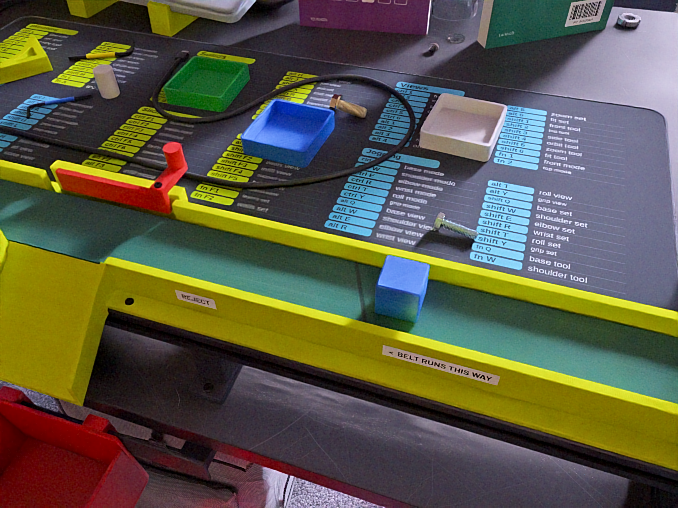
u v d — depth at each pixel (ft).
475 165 1.742
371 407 1.199
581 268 1.442
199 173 1.739
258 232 1.210
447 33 2.380
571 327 1.043
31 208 1.300
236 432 1.166
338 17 2.394
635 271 1.432
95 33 2.406
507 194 1.645
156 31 2.415
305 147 1.805
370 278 1.134
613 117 1.905
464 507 1.056
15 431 1.433
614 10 2.494
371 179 1.704
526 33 2.283
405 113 1.948
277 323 1.071
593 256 1.470
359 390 1.078
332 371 1.048
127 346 1.318
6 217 1.280
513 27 2.247
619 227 1.542
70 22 2.481
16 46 2.334
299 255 1.182
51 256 1.202
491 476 1.095
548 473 1.097
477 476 1.095
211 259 1.179
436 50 2.269
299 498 3.495
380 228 1.557
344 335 1.026
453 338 1.031
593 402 0.926
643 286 1.398
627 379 0.967
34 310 1.190
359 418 1.182
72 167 1.338
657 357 0.996
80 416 2.696
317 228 1.561
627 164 1.730
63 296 1.180
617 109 1.938
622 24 2.384
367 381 1.033
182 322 1.116
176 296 1.122
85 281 1.176
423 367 1.015
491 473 1.099
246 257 1.181
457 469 1.105
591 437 0.938
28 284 1.202
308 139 1.835
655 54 2.218
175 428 1.184
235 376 1.243
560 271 1.437
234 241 1.214
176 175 1.253
